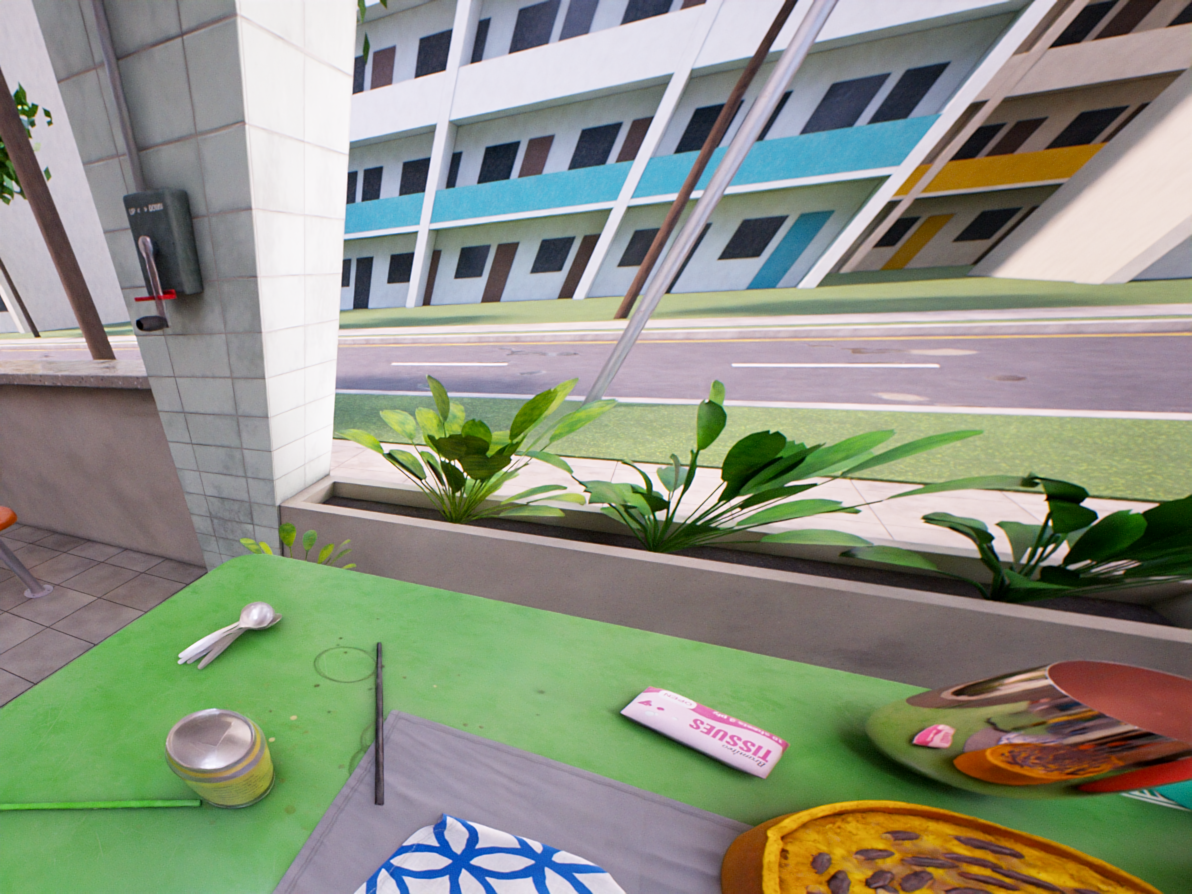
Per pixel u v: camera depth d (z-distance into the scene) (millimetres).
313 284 948
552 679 388
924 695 286
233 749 228
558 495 969
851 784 296
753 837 252
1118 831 263
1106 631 702
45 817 311
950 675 862
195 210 769
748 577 879
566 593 1109
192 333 963
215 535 1562
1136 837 260
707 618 993
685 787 301
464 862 268
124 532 1989
